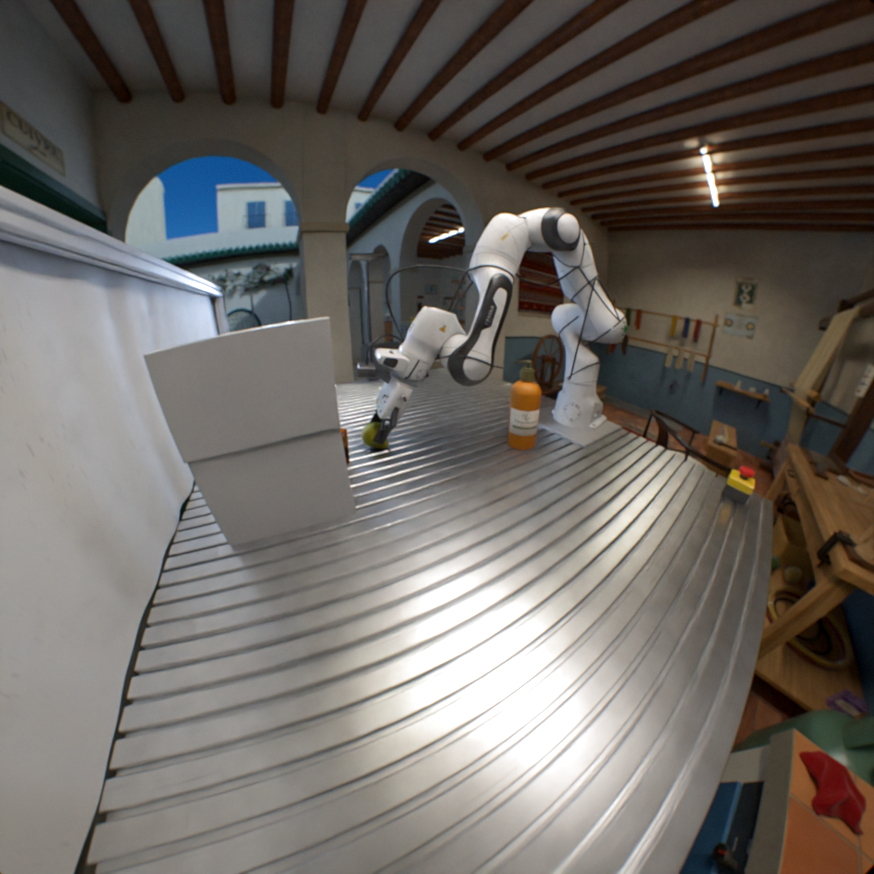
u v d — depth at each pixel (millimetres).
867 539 265
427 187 2473
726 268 1957
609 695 190
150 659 180
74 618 126
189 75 508
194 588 292
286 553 388
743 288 1868
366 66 741
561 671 222
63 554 141
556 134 1270
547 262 2667
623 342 3359
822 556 356
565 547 399
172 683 167
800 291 1342
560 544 406
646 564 349
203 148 850
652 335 3153
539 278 2693
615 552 373
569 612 298
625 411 3555
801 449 831
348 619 300
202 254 3690
